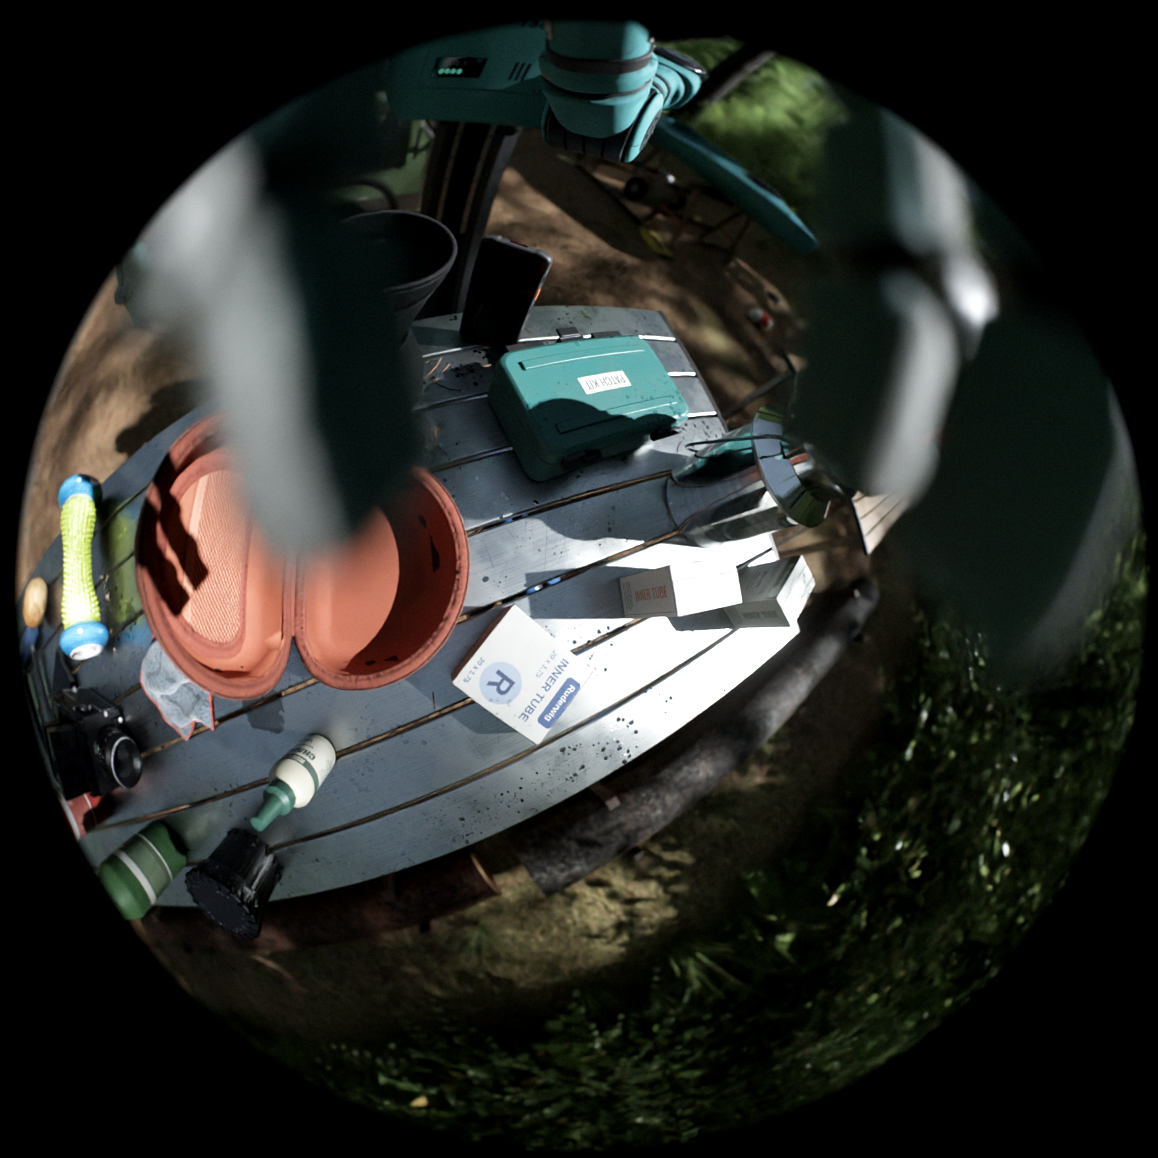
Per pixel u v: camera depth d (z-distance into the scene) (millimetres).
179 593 122
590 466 393
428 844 279
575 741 353
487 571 339
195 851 142
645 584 343
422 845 276
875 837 817
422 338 329
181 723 174
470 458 347
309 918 525
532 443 313
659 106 74
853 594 1557
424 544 309
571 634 365
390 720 287
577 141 117
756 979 752
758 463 283
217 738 201
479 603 333
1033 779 515
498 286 268
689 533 421
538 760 336
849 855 1010
